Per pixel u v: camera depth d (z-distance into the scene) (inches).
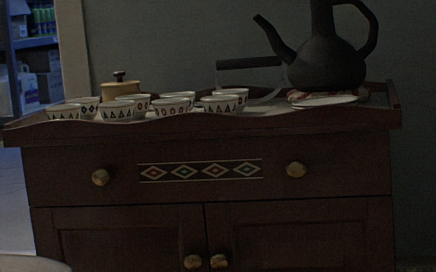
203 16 75.48
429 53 72.19
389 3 72.05
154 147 55.65
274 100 67.41
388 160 53.53
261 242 55.89
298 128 53.20
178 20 75.99
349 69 60.30
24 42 172.09
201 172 55.47
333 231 55.16
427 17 71.64
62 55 78.22
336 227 55.15
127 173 56.26
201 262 55.47
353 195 54.31
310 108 52.87
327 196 54.57
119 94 66.27
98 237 57.70
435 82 72.56
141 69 77.55
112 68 78.08
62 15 77.48
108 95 66.53
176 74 76.99
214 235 56.18
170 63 76.90
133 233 57.32
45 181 57.25
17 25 176.37
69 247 58.21
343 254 55.20
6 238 92.43
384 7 72.21
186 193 55.92
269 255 55.94
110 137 55.14
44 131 55.75
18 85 168.39
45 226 57.89
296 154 54.34
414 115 73.47
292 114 53.09
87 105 61.76
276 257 55.89
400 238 75.81
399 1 71.85
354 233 55.00
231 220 55.82
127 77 77.96
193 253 56.65
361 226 54.92
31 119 60.32
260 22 61.29
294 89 63.69
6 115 171.29
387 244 54.57
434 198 74.50
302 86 61.43
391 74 73.19
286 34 74.33
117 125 54.91
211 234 56.20
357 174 54.00
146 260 57.30
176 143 55.37
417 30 72.02
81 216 57.35
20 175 129.58
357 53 61.86
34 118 60.88
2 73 172.71
